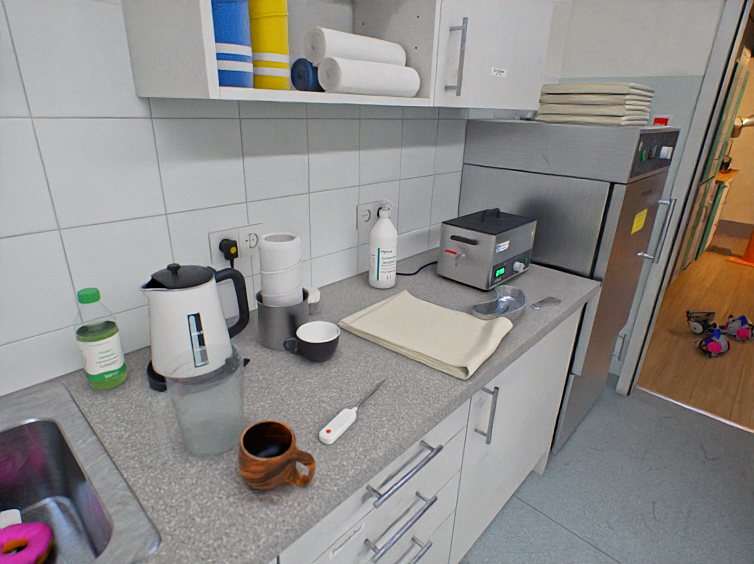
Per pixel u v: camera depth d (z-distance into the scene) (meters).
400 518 0.933
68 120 0.786
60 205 0.812
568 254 1.559
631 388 2.357
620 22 1.966
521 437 1.438
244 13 0.744
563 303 1.307
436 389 0.888
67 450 0.736
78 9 0.753
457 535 1.238
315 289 1.191
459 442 1.057
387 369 0.950
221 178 1.029
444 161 1.670
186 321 0.816
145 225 0.933
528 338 1.099
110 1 0.782
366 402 0.842
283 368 0.940
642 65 1.950
